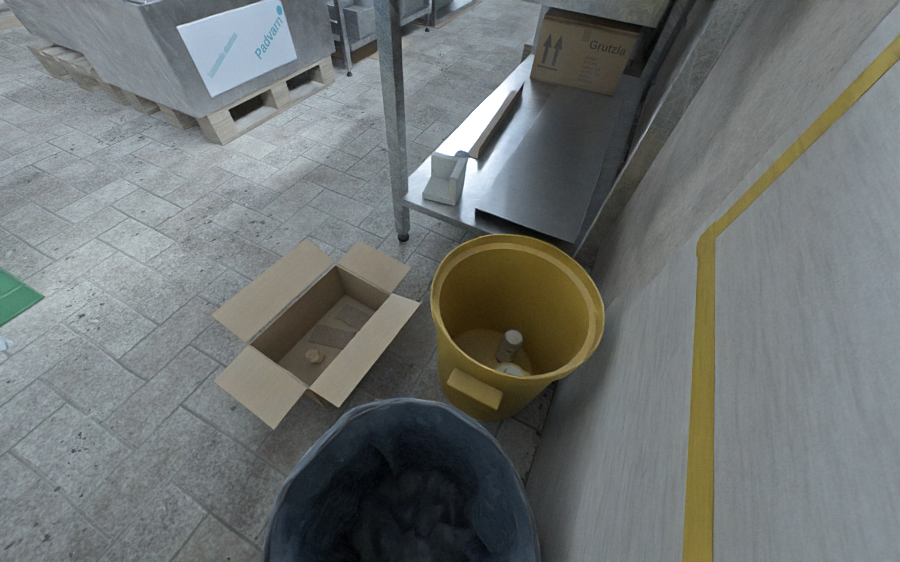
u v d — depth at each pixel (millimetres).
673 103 545
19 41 2008
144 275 1040
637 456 350
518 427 827
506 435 814
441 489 727
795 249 258
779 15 494
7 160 1337
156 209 1216
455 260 680
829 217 239
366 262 915
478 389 581
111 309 963
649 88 1883
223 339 926
